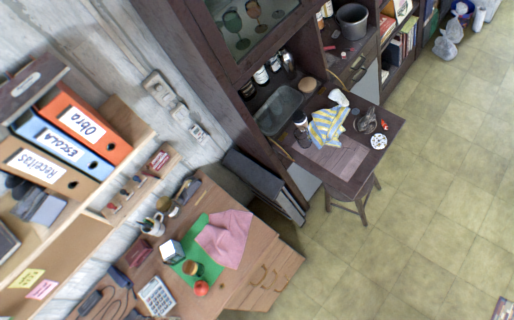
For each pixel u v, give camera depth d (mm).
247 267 1399
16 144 701
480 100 2662
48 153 784
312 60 1691
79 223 1210
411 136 2539
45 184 794
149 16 1041
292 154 1510
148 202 1516
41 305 1193
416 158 2428
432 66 2919
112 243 1407
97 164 909
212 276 1380
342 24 1820
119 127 1064
